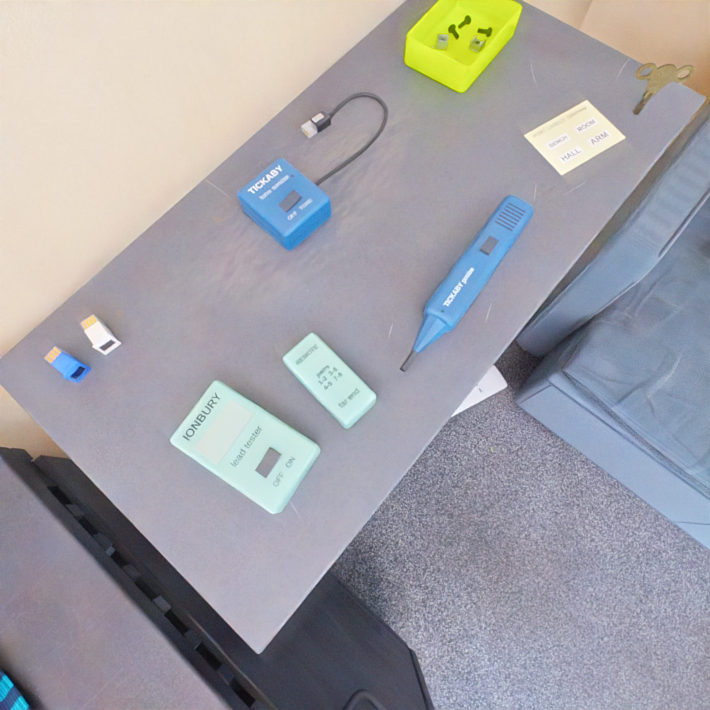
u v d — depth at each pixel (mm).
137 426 379
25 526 373
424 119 471
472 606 1114
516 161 453
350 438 372
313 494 359
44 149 341
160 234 435
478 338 396
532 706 1048
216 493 361
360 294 412
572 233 426
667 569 1130
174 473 366
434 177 449
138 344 401
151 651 343
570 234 426
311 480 362
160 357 397
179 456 370
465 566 1142
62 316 411
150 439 375
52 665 342
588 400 927
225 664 391
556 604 1111
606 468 1103
